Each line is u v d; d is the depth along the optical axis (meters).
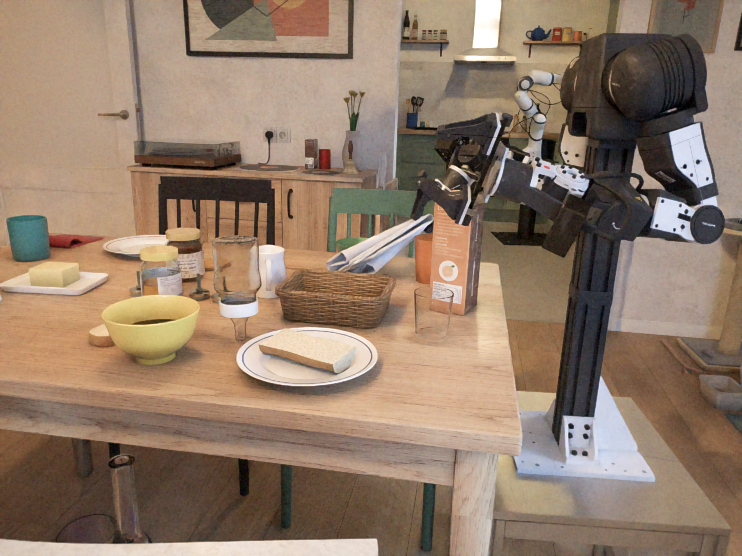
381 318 1.027
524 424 1.230
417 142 5.850
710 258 2.947
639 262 3.011
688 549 0.975
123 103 3.117
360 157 2.967
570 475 1.076
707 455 2.003
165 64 3.154
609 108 0.931
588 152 1.044
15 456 1.886
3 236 3.435
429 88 6.275
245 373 0.826
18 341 0.913
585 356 1.094
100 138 3.206
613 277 1.049
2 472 1.805
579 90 1.014
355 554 0.326
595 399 1.117
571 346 1.093
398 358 0.890
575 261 1.095
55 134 3.235
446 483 0.765
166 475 1.808
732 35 2.670
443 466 0.759
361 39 2.947
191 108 3.195
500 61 5.687
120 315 0.873
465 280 1.061
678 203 0.827
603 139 0.948
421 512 1.675
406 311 1.096
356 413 0.727
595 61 0.935
